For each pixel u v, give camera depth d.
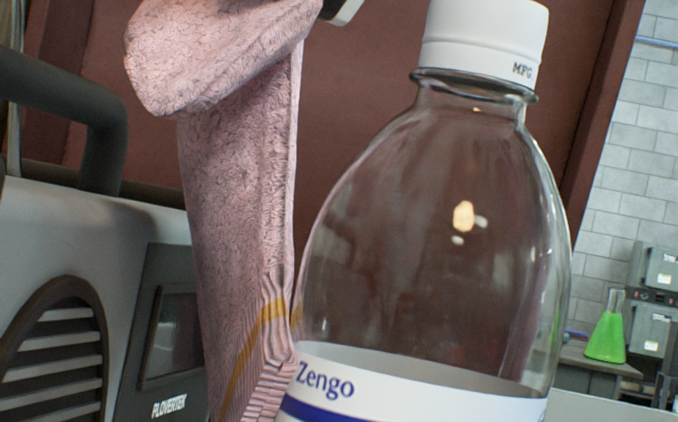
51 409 0.389
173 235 0.477
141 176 1.048
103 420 0.430
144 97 0.389
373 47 1.039
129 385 0.457
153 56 0.395
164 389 0.500
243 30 0.387
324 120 1.040
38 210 0.357
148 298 0.459
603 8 1.029
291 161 0.408
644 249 12.731
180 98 0.374
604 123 0.923
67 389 0.394
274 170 0.407
